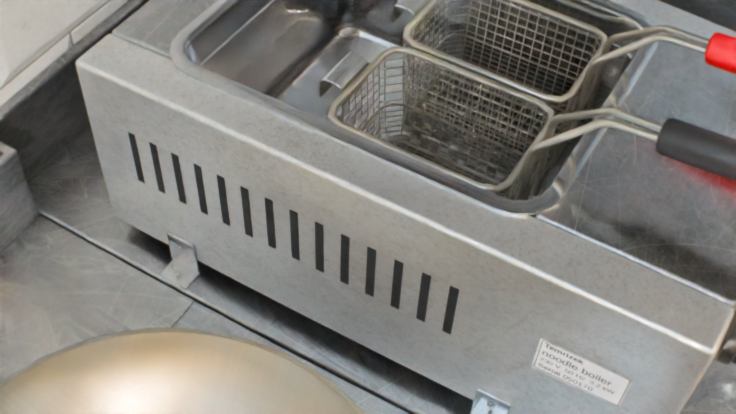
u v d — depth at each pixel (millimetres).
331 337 848
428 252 678
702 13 882
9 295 862
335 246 735
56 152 967
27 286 870
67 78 930
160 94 726
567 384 703
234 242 812
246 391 736
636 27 798
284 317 860
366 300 766
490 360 734
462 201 668
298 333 850
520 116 772
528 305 661
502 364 729
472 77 767
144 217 868
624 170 692
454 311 711
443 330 737
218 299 869
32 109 903
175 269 885
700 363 607
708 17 881
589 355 664
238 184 746
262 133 703
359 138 698
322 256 753
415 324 753
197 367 739
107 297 866
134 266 893
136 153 795
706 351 597
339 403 704
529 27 860
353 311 788
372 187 673
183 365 739
